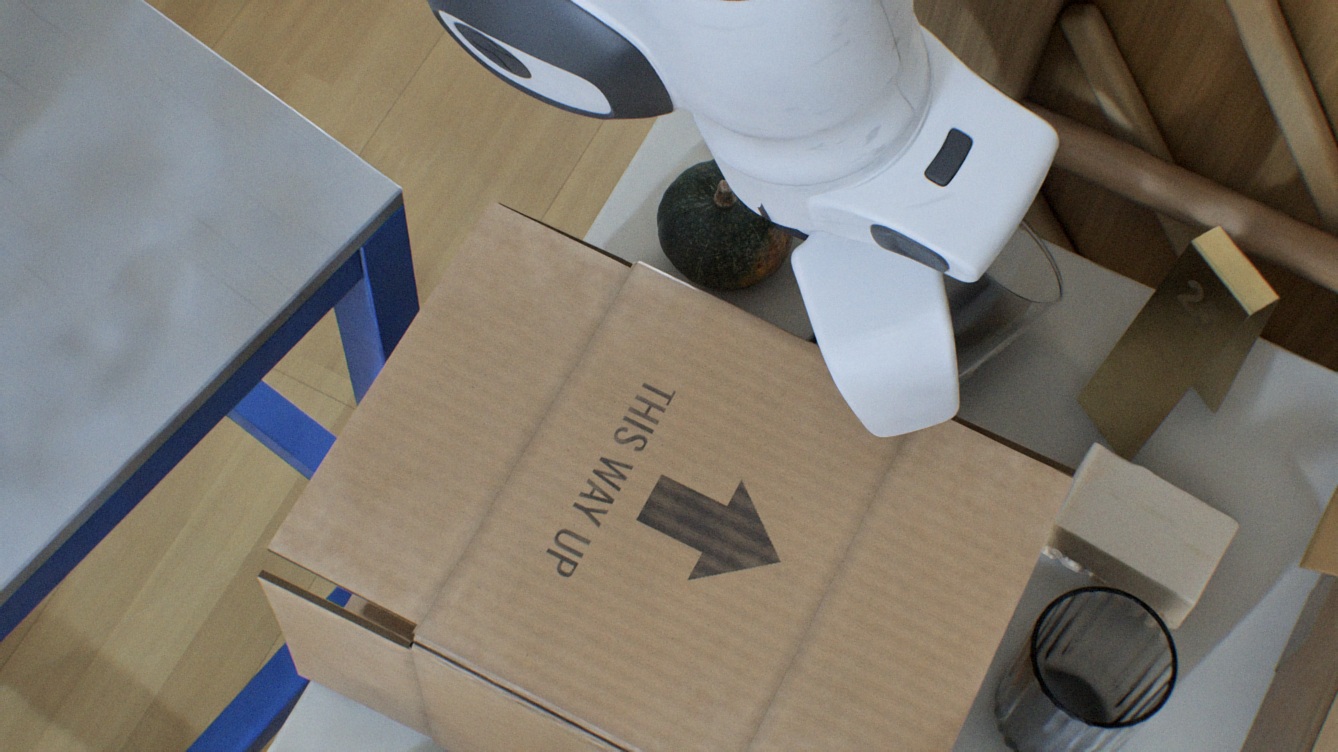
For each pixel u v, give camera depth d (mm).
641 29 626
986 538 816
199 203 1067
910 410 781
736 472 823
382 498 808
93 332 1030
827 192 701
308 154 1084
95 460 999
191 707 1677
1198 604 981
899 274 755
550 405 831
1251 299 884
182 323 1035
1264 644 974
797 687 784
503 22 648
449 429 823
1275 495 1009
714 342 848
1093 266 1062
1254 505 1006
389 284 1144
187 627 1707
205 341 1032
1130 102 1074
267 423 1568
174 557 1734
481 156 1930
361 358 1233
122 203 1064
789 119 641
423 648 788
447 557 799
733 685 782
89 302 1038
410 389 830
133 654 1694
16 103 1087
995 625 800
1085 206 1199
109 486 999
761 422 833
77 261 1048
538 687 778
